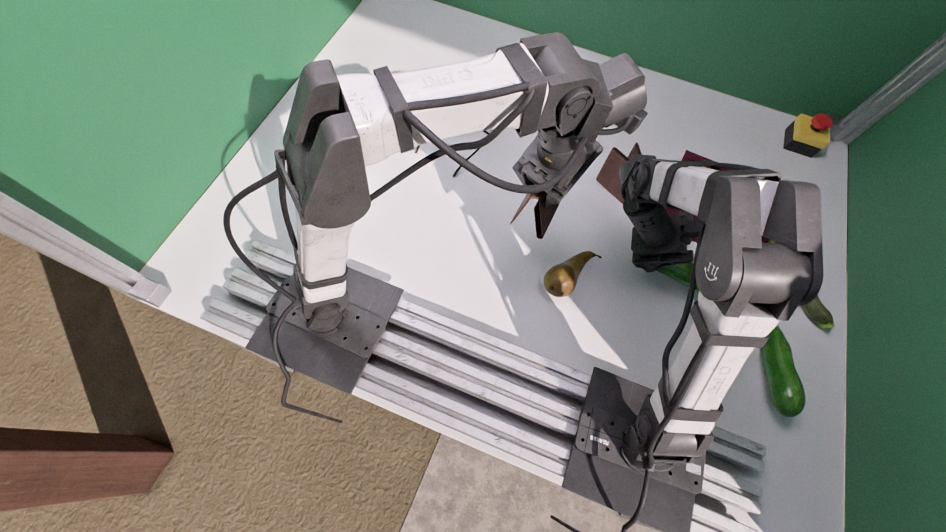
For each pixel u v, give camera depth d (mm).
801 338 812
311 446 1406
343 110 377
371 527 1321
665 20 984
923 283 706
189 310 766
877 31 851
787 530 674
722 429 695
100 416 1407
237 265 808
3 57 502
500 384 704
